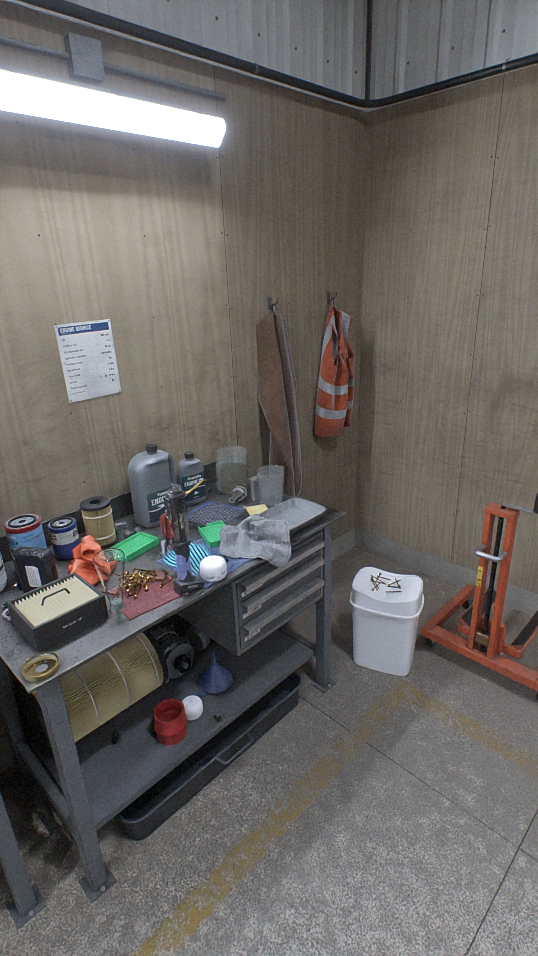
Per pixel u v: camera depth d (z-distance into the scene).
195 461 2.171
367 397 3.182
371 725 2.198
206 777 1.948
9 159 1.574
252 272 2.368
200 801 1.910
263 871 1.679
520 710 2.243
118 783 1.784
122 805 1.717
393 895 1.600
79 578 1.571
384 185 2.715
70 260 1.774
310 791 1.930
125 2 1.722
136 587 1.649
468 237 2.495
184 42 1.820
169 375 2.176
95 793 1.752
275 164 2.316
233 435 2.526
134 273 1.954
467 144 2.381
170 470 2.098
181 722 1.915
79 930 1.545
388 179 2.691
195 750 1.924
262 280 2.424
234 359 2.415
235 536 1.853
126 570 1.670
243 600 1.835
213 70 1.991
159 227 1.984
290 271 2.541
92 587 1.521
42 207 1.672
